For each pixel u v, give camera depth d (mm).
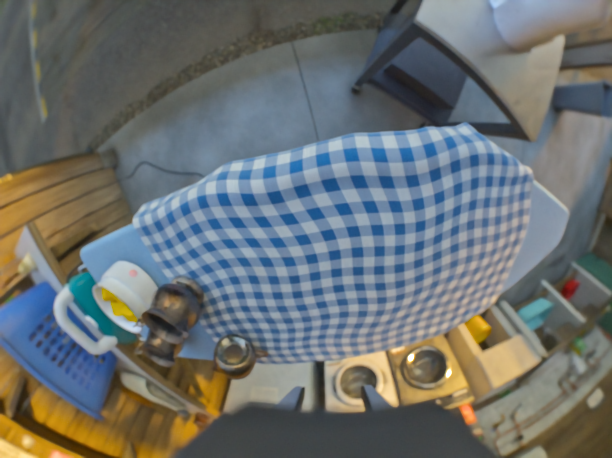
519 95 215
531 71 170
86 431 371
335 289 266
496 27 149
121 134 924
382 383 1293
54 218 569
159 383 599
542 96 190
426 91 554
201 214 221
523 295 1447
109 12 457
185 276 270
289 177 193
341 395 1307
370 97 815
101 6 407
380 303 276
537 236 200
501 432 695
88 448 322
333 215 214
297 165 191
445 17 178
